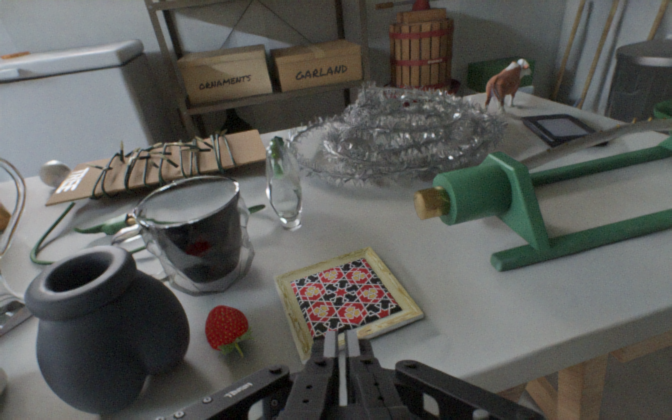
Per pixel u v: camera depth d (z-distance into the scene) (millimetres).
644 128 366
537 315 283
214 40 2022
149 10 1515
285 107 2303
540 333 269
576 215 390
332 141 576
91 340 211
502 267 323
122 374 222
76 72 1430
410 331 282
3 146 1462
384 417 103
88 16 1824
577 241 333
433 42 1861
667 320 288
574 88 2579
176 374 270
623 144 525
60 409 255
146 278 243
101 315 213
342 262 352
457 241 372
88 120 1501
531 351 257
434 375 142
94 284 206
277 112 2303
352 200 465
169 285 358
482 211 343
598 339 271
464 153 493
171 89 2079
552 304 291
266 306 320
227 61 1741
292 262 370
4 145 1462
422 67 1921
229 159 558
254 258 382
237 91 1820
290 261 371
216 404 126
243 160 549
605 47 2297
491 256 331
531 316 283
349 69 1873
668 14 1931
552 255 331
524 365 260
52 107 1445
